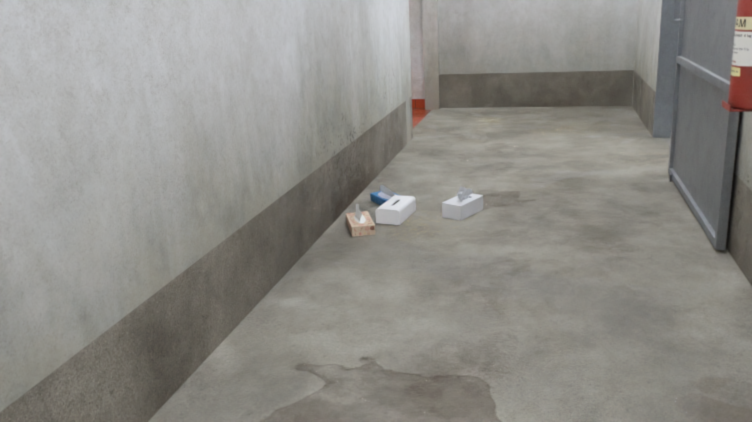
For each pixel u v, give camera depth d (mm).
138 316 1966
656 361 2209
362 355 2338
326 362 2305
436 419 1966
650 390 2054
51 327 1621
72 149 1678
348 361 2304
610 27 6676
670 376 2121
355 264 3139
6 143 1474
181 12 2156
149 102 1996
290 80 3071
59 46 1626
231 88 2506
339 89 3787
